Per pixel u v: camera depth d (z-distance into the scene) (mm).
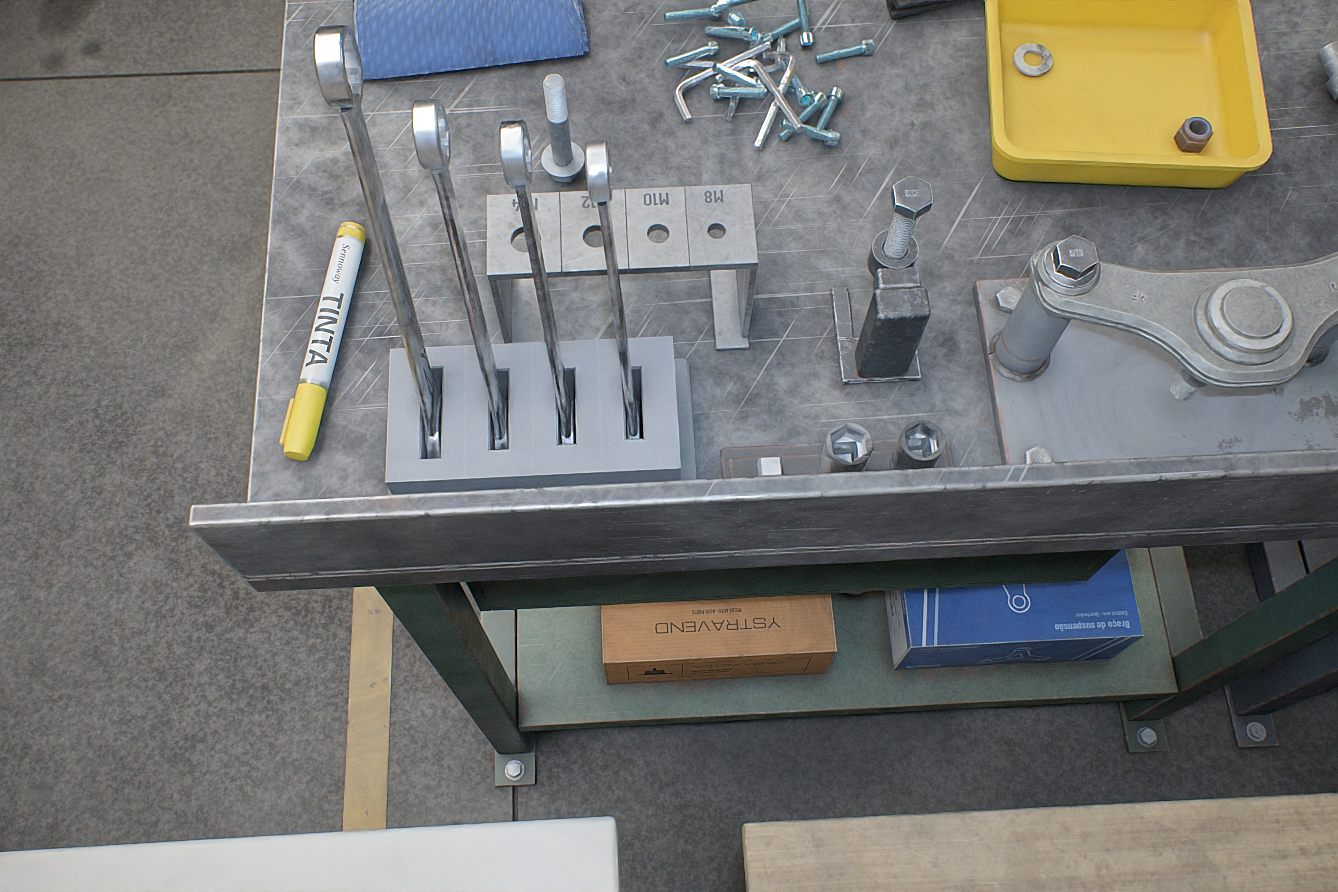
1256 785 1481
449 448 626
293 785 1478
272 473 683
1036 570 1038
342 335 715
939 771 1486
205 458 1636
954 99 779
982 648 1283
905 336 653
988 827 690
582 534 627
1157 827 690
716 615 1273
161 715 1509
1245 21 757
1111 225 744
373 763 1487
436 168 525
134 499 1614
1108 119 770
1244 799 696
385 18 781
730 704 1341
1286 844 687
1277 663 1399
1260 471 599
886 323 639
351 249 720
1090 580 1289
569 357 645
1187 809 694
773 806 1470
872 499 602
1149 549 1414
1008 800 1473
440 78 784
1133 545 693
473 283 582
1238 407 688
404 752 1492
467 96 779
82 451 1639
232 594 1566
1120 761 1491
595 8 806
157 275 1740
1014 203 750
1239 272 614
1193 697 1376
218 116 1843
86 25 1905
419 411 633
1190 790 1478
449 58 778
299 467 684
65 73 1871
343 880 698
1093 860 684
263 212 1780
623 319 595
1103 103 774
